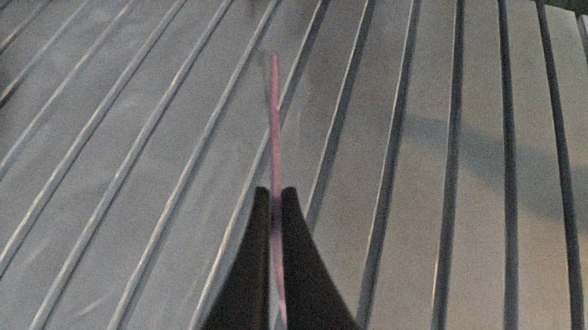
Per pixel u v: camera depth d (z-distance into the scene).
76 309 0.259
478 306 0.272
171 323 0.258
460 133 0.354
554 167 0.339
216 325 0.067
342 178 0.323
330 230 0.299
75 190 0.307
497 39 0.429
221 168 0.323
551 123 0.366
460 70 0.402
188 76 0.377
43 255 0.277
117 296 0.265
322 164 0.344
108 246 0.284
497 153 0.344
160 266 0.278
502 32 0.452
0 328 0.248
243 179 0.319
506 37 0.434
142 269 0.284
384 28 0.427
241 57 0.393
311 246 0.095
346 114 0.360
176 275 0.275
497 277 0.284
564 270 0.288
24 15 0.420
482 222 0.307
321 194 0.329
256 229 0.102
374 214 0.308
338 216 0.305
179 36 0.407
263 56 0.395
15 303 0.258
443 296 0.282
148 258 0.290
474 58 0.409
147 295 0.267
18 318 0.253
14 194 0.302
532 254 0.294
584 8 1.126
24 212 0.294
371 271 0.295
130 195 0.307
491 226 0.306
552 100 0.400
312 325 0.068
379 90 0.377
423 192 0.320
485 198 0.319
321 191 0.330
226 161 0.327
